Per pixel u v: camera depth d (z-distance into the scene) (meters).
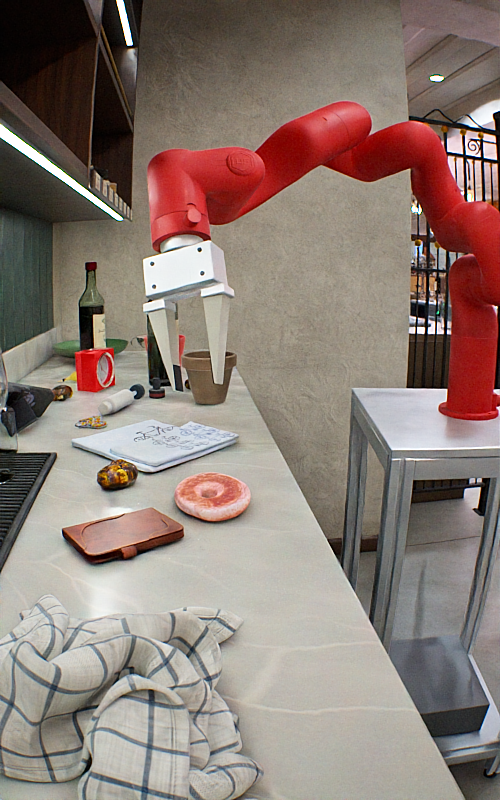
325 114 0.788
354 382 2.219
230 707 0.329
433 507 2.818
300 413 2.218
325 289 2.126
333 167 0.941
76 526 0.569
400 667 1.251
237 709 0.327
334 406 2.230
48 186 0.981
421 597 1.988
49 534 0.571
